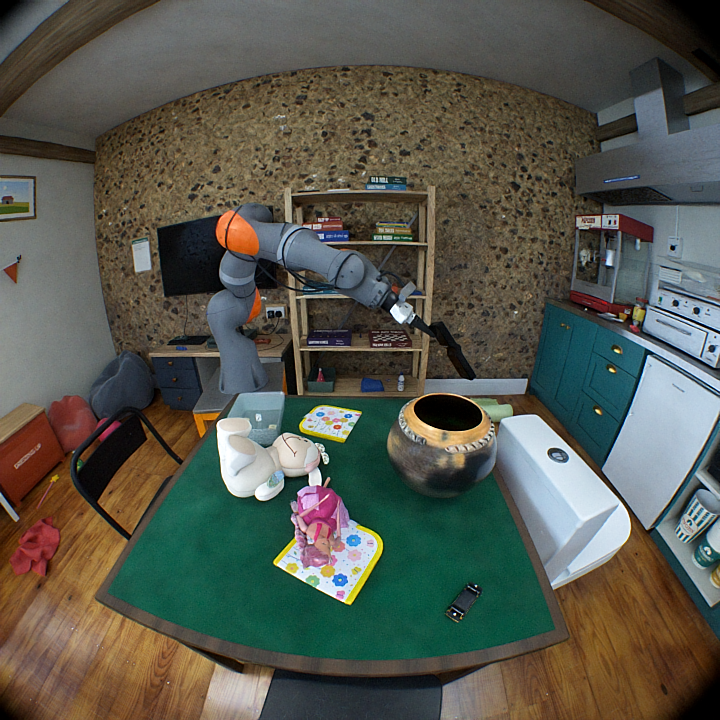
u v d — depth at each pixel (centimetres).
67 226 165.3
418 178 180.5
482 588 33.7
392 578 38.8
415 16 84.8
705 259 77.7
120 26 52.9
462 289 211.2
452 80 144.1
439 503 53.5
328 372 233.6
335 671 24.3
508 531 44.4
